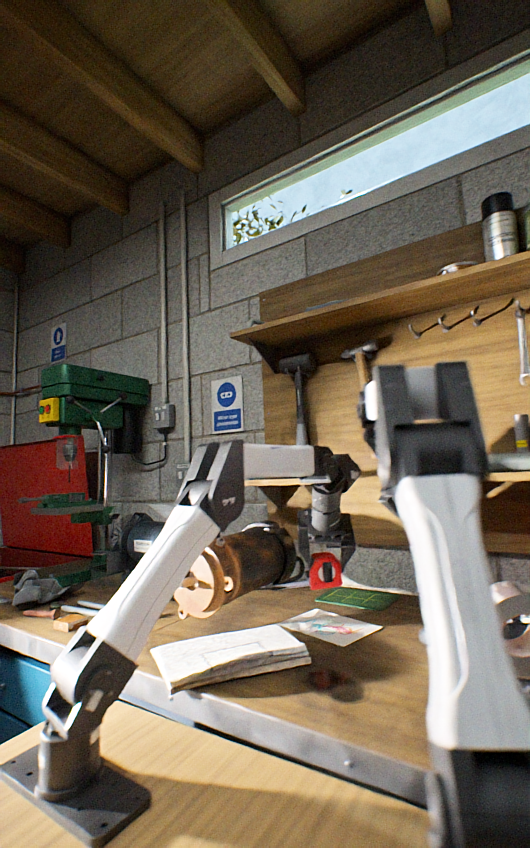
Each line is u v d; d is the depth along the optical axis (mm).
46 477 1903
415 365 1090
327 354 1234
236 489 637
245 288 1450
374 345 1116
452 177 1095
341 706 582
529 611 631
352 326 1167
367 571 1141
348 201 1258
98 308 1920
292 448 764
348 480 862
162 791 470
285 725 550
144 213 1786
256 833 411
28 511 1998
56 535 1872
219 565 831
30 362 2225
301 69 1357
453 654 312
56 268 2149
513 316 974
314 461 788
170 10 1180
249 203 1559
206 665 661
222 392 1465
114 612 525
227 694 626
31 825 432
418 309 1060
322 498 826
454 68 1114
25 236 2241
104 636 500
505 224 927
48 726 485
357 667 693
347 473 867
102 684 478
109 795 454
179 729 584
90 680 471
